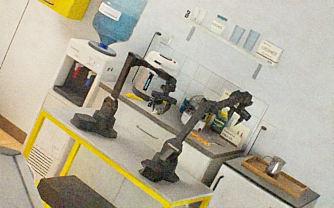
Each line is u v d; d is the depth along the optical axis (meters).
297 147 4.086
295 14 4.084
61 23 4.810
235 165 3.737
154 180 3.394
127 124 4.014
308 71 4.053
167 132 3.903
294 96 4.092
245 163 3.777
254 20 4.197
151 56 4.124
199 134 4.015
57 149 4.385
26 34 4.944
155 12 4.489
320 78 4.022
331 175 3.996
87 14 4.716
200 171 3.817
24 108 4.956
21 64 4.965
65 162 4.442
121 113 4.031
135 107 3.984
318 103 4.028
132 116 3.999
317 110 4.031
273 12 4.144
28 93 4.939
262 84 4.178
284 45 4.116
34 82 4.915
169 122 3.955
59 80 4.435
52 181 3.807
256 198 3.633
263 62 3.997
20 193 2.248
